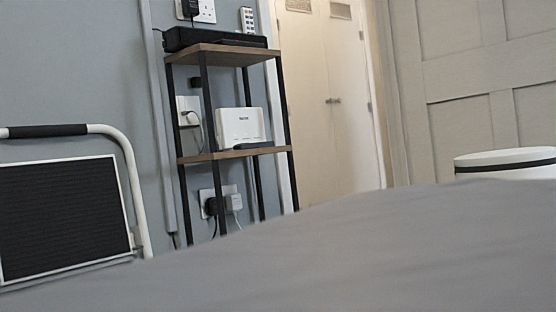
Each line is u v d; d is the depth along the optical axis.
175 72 1.521
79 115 1.310
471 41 2.164
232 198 1.578
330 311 0.219
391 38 2.441
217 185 1.355
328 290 0.252
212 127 1.359
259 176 1.671
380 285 0.255
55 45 1.282
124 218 1.324
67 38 1.304
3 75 1.193
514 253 0.294
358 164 4.420
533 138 2.032
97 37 1.360
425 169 2.343
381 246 0.347
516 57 2.035
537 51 1.981
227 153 1.386
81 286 0.318
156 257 0.400
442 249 0.320
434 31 2.271
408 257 0.306
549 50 1.952
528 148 1.603
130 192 1.391
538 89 2.003
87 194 1.271
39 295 0.307
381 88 4.749
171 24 1.525
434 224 0.405
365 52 4.598
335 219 0.467
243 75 1.666
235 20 1.703
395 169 2.502
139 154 1.418
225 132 1.487
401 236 0.376
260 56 1.531
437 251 0.316
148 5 1.457
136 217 1.397
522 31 2.024
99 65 1.358
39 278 1.190
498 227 0.377
